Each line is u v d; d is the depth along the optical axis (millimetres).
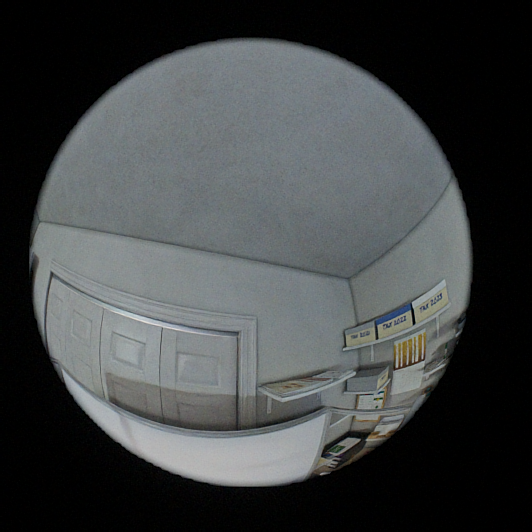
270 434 264
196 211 619
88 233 600
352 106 191
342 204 557
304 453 195
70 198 338
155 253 752
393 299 708
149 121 248
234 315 730
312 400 600
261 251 867
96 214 526
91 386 216
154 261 730
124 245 695
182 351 601
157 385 459
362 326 725
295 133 338
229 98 240
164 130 298
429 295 318
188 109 254
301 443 239
